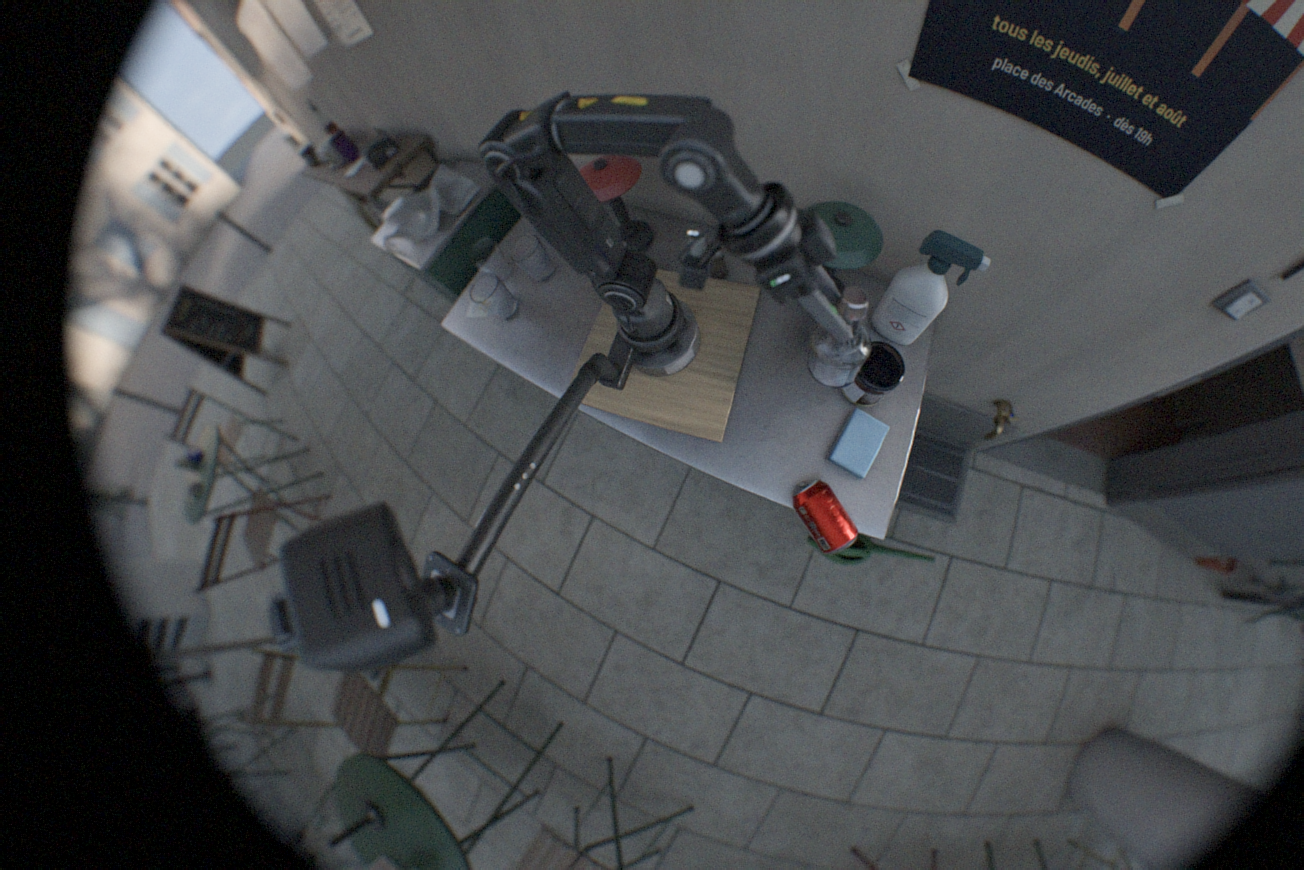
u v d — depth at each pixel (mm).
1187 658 730
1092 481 1272
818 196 591
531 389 1549
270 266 2224
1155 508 955
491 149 230
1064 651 933
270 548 987
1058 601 1048
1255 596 572
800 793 770
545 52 470
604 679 998
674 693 988
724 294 687
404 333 1707
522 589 1145
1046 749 718
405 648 93
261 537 690
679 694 987
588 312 688
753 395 609
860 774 797
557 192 298
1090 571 1082
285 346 1689
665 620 1127
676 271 727
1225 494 616
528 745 734
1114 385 619
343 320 1777
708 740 894
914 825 639
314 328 1757
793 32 351
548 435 350
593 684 986
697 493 1353
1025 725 801
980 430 1140
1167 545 1052
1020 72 274
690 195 230
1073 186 350
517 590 1141
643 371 600
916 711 913
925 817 653
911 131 412
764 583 1195
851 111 424
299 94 779
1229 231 236
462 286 817
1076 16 192
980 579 1145
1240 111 141
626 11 377
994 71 289
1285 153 125
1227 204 217
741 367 632
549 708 913
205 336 920
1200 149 201
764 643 1088
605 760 822
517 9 392
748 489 541
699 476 1384
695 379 613
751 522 1302
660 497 1346
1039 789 618
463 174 824
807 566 1222
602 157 601
